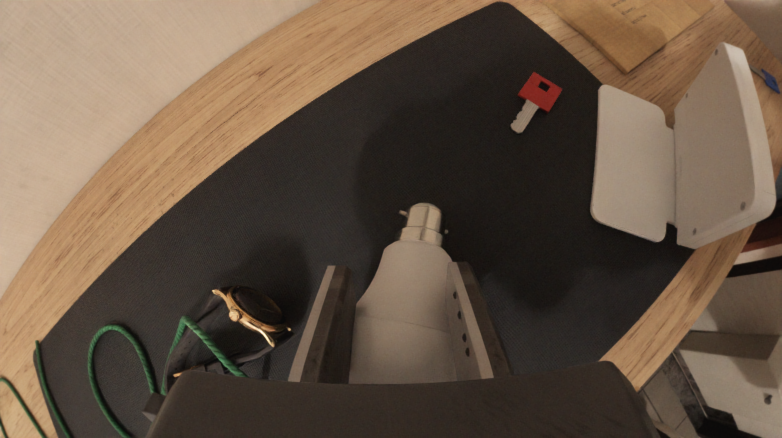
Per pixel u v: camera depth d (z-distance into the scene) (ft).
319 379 0.219
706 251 0.490
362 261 0.548
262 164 0.615
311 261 0.556
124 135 0.684
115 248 0.611
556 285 0.507
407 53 0.654
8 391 0.534
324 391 0.171
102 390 0.519
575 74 0.610
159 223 0.607
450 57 0.642
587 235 0.523
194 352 0.530
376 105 0.625
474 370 0.235
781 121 0.538
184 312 0.552
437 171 0.577
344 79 0.657
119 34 0.475
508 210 0.548
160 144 0.670
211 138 0.654
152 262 0.585
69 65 0.434
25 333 0.580
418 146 0.593
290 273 0.554
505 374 0.214
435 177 0.575
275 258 0.563
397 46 0.669
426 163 0.583
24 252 0.638
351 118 0.622
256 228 0.581
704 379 2.189
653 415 2.849
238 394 0.165
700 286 0.475
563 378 0.166
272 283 0.552
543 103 0.587
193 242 0.587
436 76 0.632
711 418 2.545
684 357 2.416
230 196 0.604
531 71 0.619
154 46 0.561
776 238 1.091
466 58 0.639
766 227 1.229
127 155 0.677
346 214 0.572
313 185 0.592
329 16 0.718
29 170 0.508
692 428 2.687
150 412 0.178
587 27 0.636
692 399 2.791
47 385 0.528
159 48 0.574
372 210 0.569
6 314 0.605
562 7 0.657
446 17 0.684
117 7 0.426
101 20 0.421
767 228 1.213
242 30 0.690
